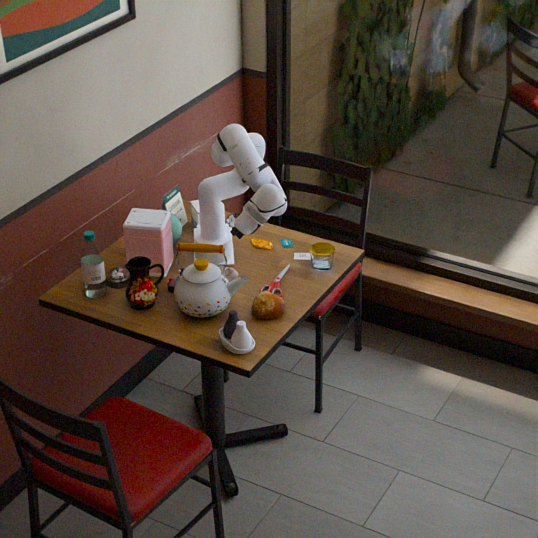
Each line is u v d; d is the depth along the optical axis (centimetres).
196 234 343.5
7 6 289.4
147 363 411.5
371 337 436.9
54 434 369.0
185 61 376.8
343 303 447.5
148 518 351.0
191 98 387.1
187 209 373.0
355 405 400.1
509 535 345.8
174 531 346.1
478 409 398.8
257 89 415.6
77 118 331.4
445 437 385.3
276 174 434.4
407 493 361.3
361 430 388.2
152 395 404.5
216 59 395.1
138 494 294.9
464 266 417.3
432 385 410.8
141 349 405.2
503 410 398.4
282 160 399.5
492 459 375.8
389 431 387.8
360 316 418.0
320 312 374.1
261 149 318.6
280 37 404.2
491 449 380.2
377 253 429.4
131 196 370.0
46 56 307.1
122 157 358.7
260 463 373.1
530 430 389.0
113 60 339.5
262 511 353.9
